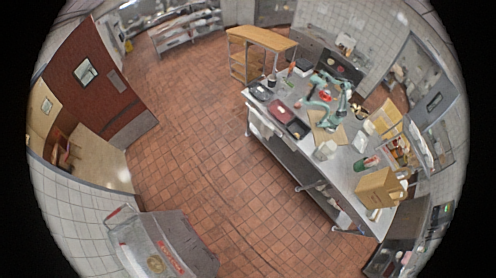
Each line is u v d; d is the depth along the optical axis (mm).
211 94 2322
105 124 1183
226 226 1320
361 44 1638
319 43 1899
